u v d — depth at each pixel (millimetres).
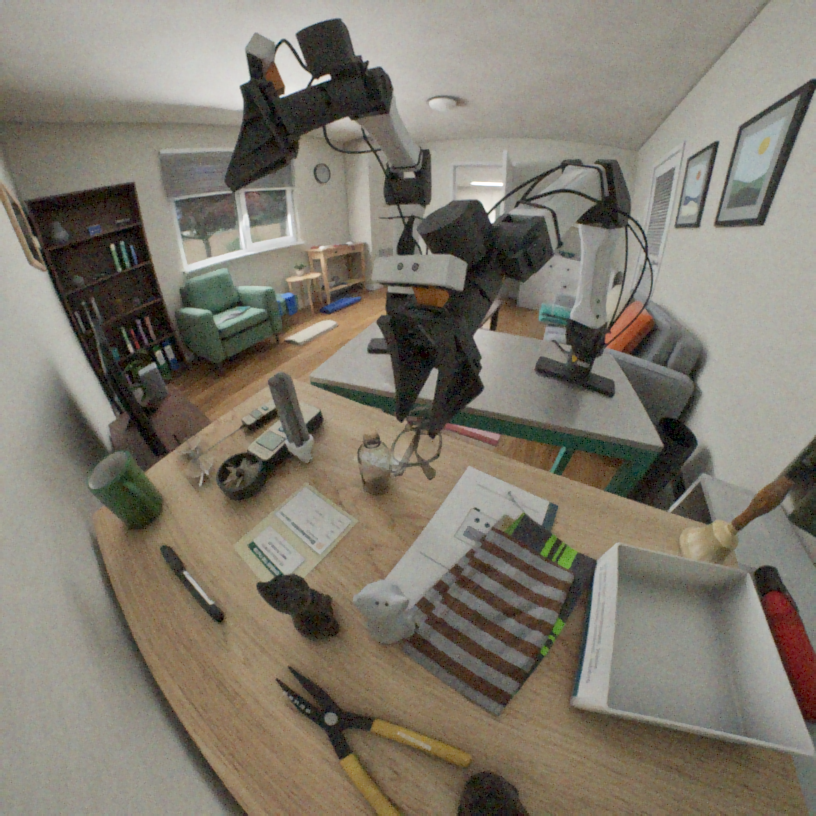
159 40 516
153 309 1936
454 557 273
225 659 169
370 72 214
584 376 536
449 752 112
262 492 347
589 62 822
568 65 911
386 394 544
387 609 152
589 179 256
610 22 504
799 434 314
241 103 1385
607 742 97
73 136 778
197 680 145
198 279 2076
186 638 176
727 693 88
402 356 288
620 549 208
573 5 481
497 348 690
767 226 424
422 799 87
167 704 129
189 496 329
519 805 65
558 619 192
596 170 250
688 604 168
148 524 277
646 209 1736
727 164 569
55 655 77
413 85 1489
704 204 803
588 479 1202
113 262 1391
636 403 483
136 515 260
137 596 197
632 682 129
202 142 1625
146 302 1765
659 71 673
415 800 86
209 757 94
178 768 78
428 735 129
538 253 268
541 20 614
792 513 247
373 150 370
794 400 344
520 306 3587
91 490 211
